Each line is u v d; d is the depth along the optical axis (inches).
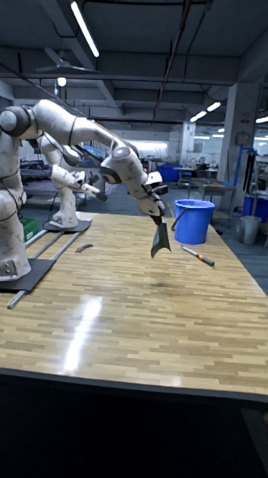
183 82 230.30
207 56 212.86
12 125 33.48
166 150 836.22
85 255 55.95
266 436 49.91
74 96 354.52
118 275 47.61
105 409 43.55
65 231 70.77
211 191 182.71
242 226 155.97
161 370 27.37
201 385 25.66
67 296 40.28
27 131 35.67
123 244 63.52
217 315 37.22
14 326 33.02
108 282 44.96
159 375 26.73
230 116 233.02
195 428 41.05
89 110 508.70
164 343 31.31
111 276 47.12
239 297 42.20
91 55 198.33
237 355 29.77
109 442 38.60
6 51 219.00
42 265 48.15
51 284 43.60
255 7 153.70
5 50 218.83
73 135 35.36
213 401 26.30
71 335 31.96
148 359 28.78
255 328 34.63
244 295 42.86
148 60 216.09
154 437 39.50
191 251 59.13
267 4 153.39
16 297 38.28
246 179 231.00
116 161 32.56
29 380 27.53
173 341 31.71
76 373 26.51
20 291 39.67
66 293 41.09
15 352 28.77
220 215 194.91
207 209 62.68
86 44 180.37
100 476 35.32
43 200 219.88
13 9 167.46
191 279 47.44
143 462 36.62
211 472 36.56
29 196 227.61
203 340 32.09
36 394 45.60
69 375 26.22
